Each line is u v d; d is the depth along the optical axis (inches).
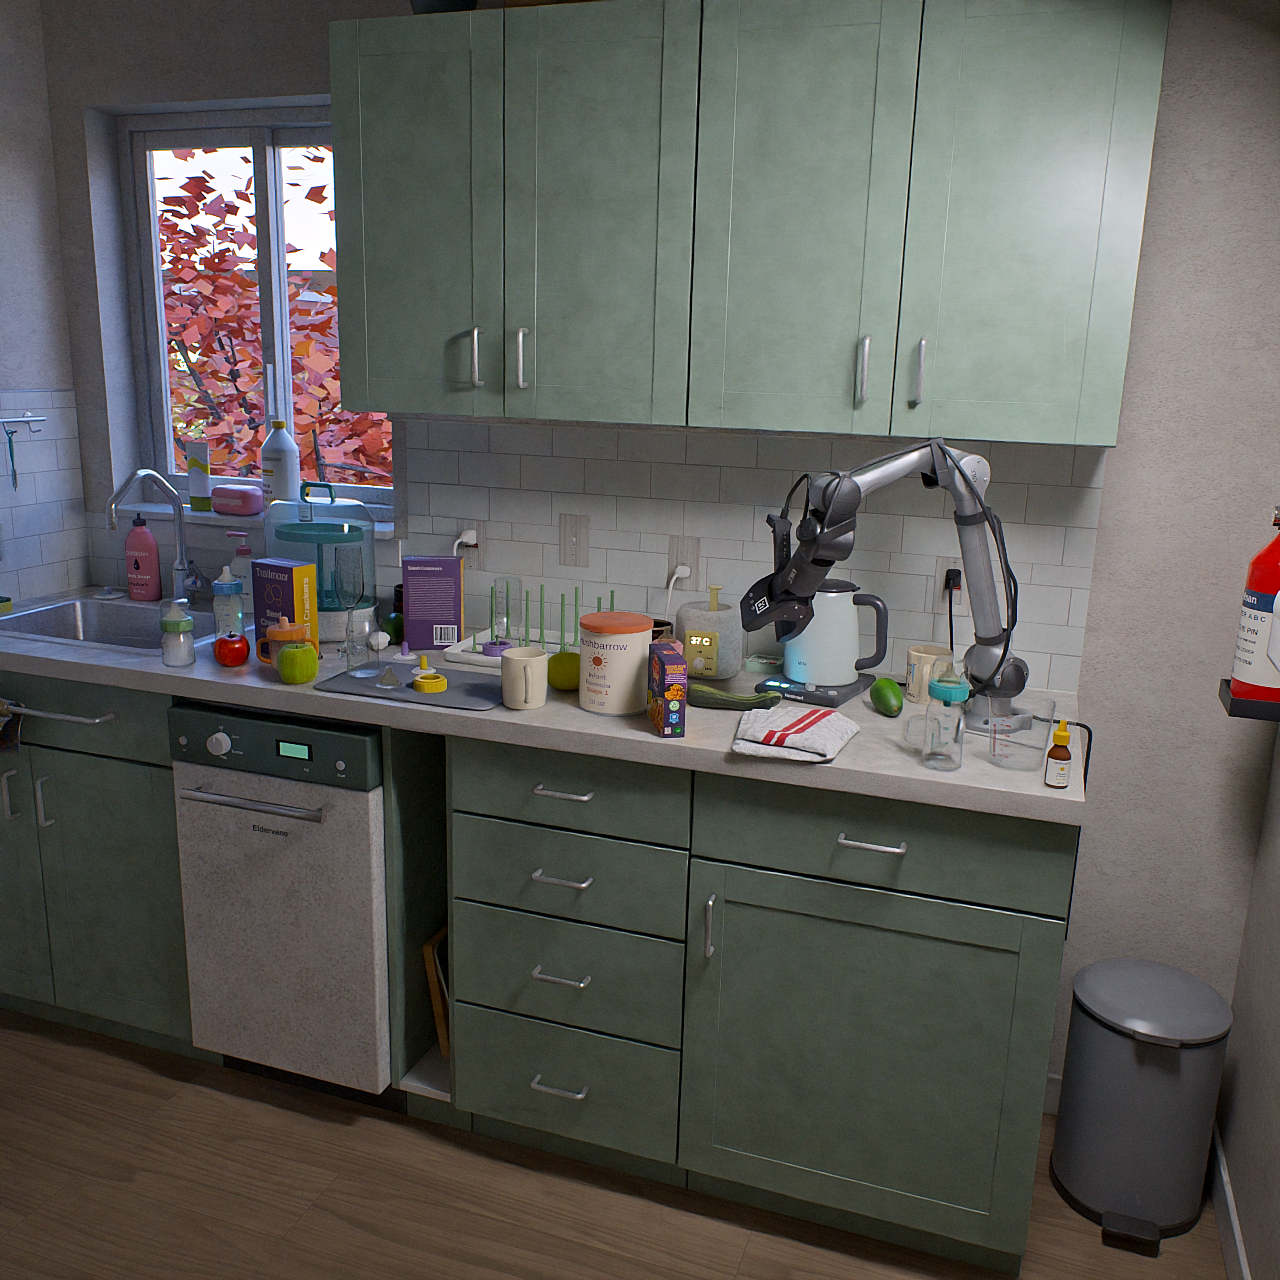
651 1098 81.38
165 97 102.56
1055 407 72.14
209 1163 86.88
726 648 88.17
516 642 98.01
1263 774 84.64
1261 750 84.33
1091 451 83.61
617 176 78.15
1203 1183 83.55
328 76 97.02
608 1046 81.63
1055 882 68.58
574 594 99.69
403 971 88.47
